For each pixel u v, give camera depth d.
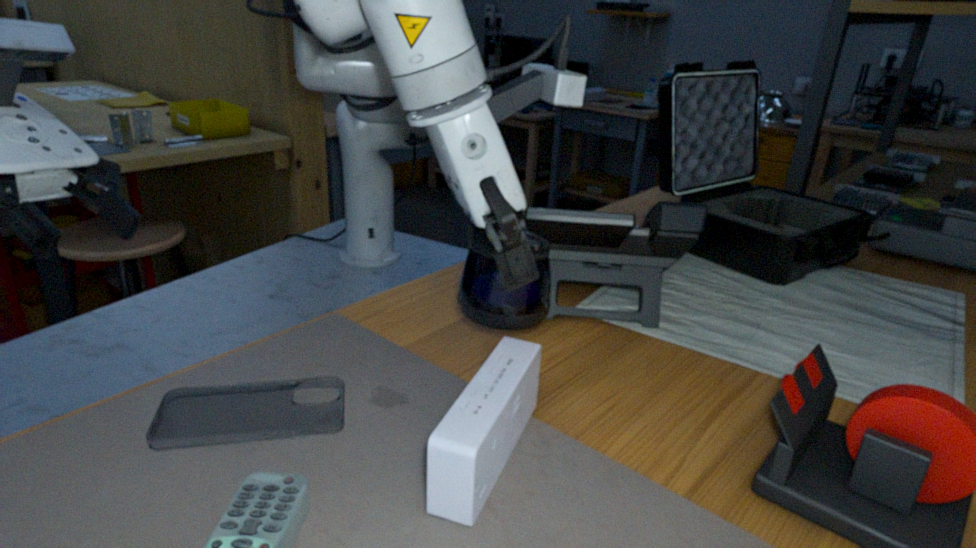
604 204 4.234
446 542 0.432
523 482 0.488
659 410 0.588
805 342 0.721
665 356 0.679
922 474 0.439
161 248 1.709
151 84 2.265
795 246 0.837
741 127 1.038
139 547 0.419
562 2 4.049
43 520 0.437
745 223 0.883
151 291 1.099
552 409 0.582
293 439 0.523
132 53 2.293
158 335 0.965
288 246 1.318
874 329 0.760
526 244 0.553
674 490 0.493
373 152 1.175
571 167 4.243
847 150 3.166
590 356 0.672
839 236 0.911
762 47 3.364
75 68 2.674
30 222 0.528
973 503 0.499
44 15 2.727
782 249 0.837
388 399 0.580
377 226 1.224
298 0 0.527
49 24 0.564
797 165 1.217
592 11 3.630
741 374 0.653
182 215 2.403
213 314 1.033
